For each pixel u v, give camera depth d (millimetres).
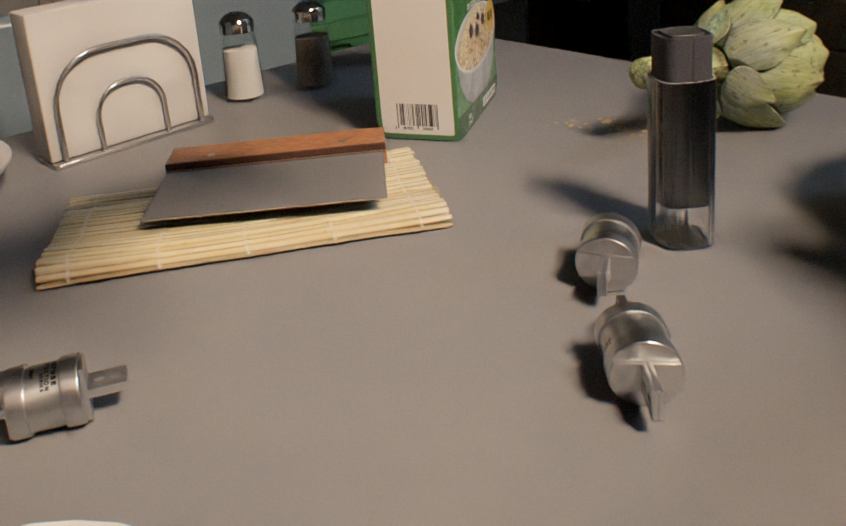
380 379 351
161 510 292
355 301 414
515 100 701
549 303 393
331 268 450
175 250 470
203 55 990
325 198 495
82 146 670
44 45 639
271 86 829
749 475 279
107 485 307
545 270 424
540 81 747
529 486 284
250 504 290
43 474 316
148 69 696
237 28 762
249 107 765
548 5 3438
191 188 536
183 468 311
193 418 339
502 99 707
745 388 321
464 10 619
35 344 407
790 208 460
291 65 905
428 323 388
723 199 480
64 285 464
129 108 690
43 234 535
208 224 504
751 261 411
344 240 474
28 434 330
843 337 345
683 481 279
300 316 406
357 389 346
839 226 435
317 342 382
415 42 609
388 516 278
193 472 308
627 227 407
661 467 286
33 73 639
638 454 293
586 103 673
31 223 554
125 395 359
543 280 414
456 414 324
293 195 505
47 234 534
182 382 364
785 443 291
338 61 900
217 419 337
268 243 471
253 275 451
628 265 387
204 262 466
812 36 560
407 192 521
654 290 395
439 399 334
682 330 362
